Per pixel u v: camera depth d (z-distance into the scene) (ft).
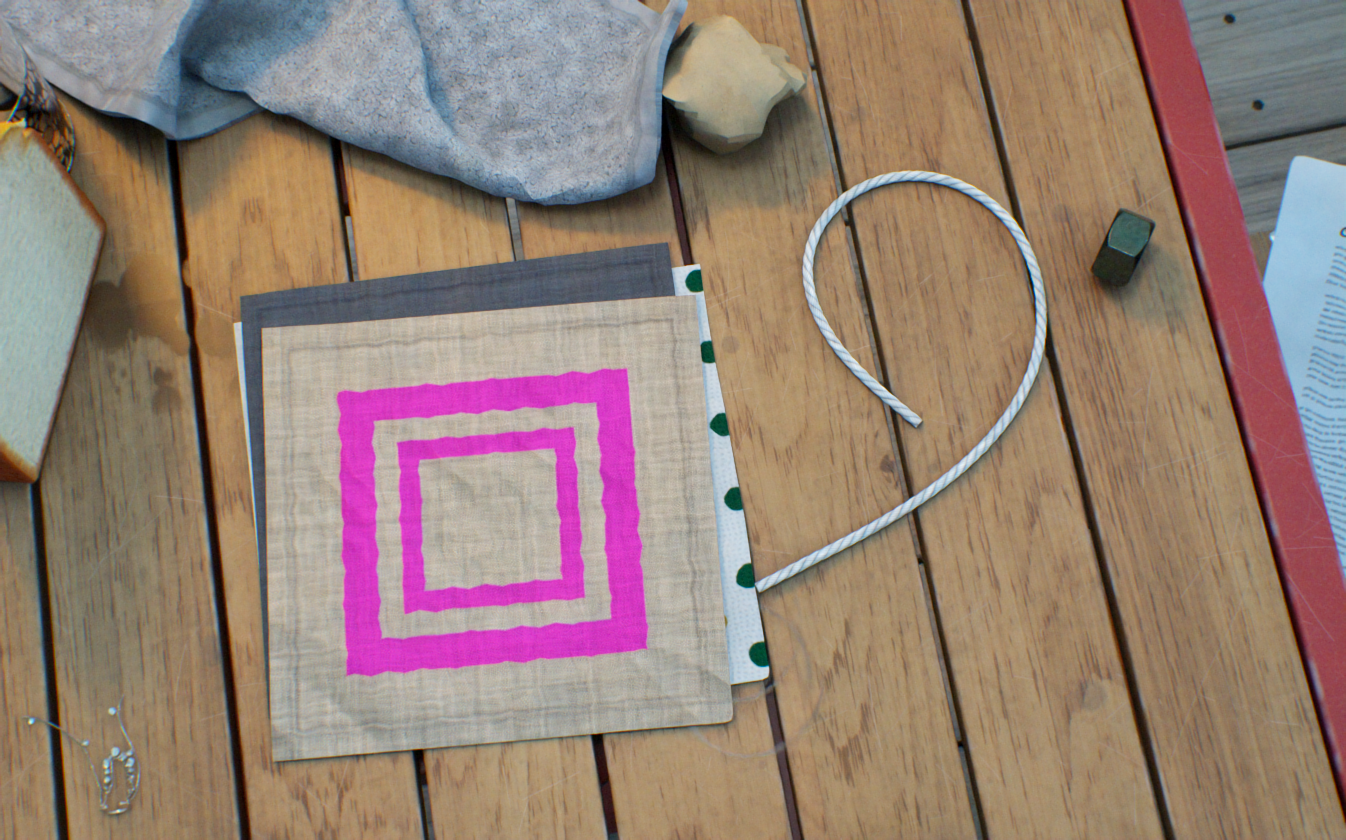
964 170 2.938
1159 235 2.901
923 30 3.008
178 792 2.686
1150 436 2.810
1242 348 2.844
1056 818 2.654
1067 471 2.797
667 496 2.778
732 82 2.821
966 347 2.855
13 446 2.707
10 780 2.694
